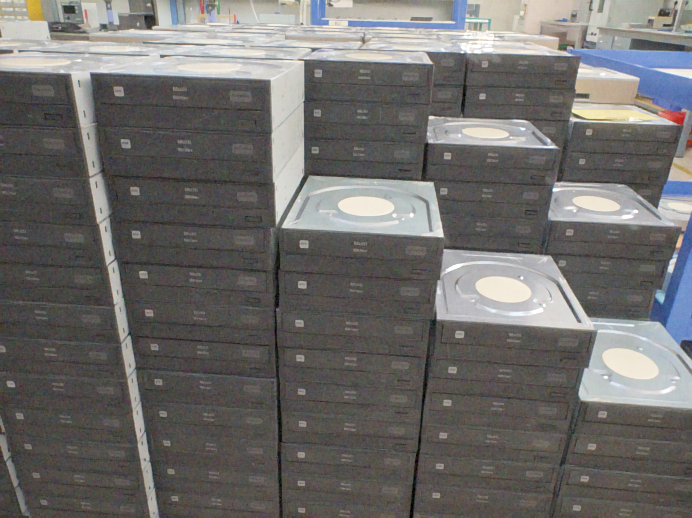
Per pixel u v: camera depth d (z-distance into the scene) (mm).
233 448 599
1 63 477
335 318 516
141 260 505
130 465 595
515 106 752
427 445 575
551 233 643
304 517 634
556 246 649
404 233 479
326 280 500
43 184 463
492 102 752
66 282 506
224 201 472
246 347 543
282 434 586
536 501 592
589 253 649
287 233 481
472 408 550
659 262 650
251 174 456
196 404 577
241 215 476
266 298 514
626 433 548
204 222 482
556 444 559
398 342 522
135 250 501
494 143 629
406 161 619
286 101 496
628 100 898
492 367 525
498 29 11361
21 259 497
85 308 516
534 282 584
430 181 631
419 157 616
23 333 534
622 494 578
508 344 511
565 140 787
